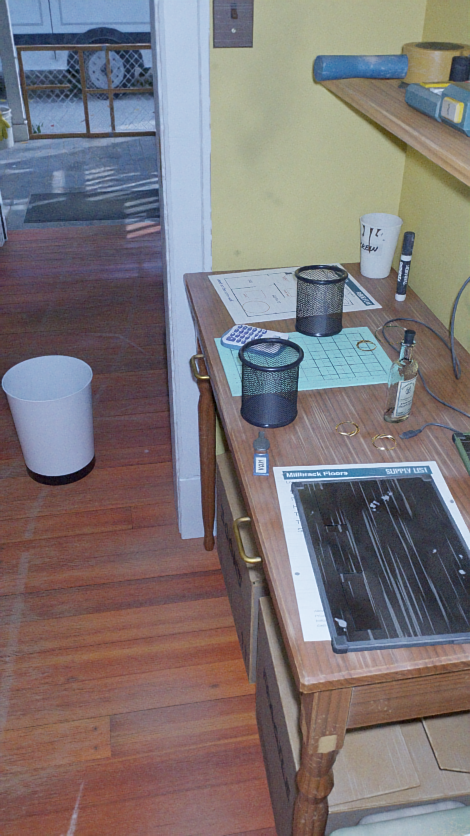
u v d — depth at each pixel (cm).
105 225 382.6
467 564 80.1
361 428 103.6
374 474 94.8
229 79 132.5
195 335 154.2
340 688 73.4
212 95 133.5
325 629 74.1
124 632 165.7
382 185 148.6
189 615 169.9
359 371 115.7
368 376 114.5
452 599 76.0
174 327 156.9
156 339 280.2
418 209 142.4
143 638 164.5
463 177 78.0
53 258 345.5
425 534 84.0
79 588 176.5
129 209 401.8
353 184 147.4
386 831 77.4
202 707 150.2
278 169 143.1
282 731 114.1
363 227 141.7
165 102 131.3
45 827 130.2
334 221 151.2
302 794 85.7
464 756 100.0
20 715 148.4
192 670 157.5
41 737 144.4
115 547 188.0
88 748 142.6
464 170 77.6
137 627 166.9
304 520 85.7
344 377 114.2
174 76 129.0
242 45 129.2
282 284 143.5
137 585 177.4
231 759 141.0
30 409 191.7
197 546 188.5
